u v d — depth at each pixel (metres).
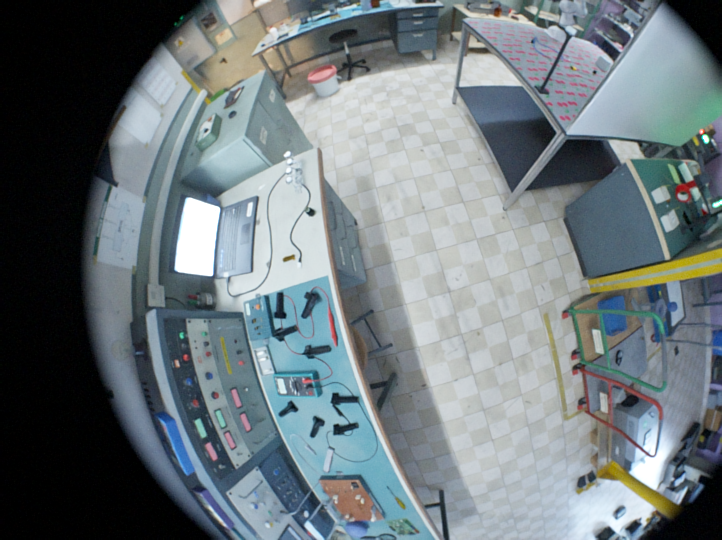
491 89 1.618
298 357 0.642
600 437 1.170
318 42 1.640
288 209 0.738
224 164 0.654
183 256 0.506
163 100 0.304
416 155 1.692
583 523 1.011
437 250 1.553
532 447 1.293
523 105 1.597
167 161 0.448
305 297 0.641
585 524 1.002
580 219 1.406
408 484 0.566
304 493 0.472
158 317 0.269
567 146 1.530
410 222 1.583
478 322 1.473
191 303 0.526
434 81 1.899
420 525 0.511
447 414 1.345
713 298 1.396
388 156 1.683
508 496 1.183
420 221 1.587
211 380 0.389
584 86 0.835
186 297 0.560
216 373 0.421
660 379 1.395
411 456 1.265
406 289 1.496
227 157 0.631
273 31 0.965
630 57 0.290
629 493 1.065
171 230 0.510
